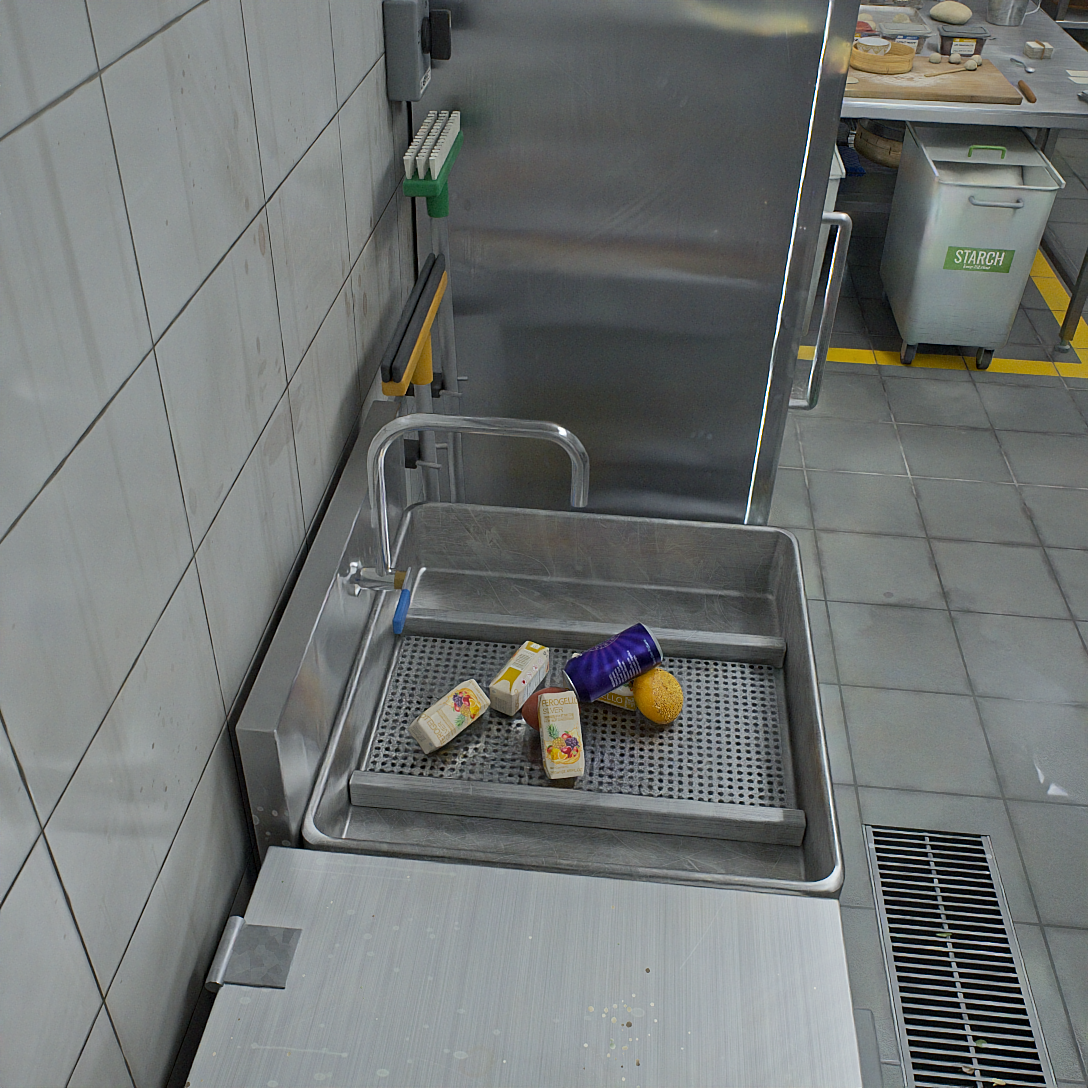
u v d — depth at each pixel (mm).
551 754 1360
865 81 3603
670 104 1702
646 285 1875
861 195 4514
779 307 1876
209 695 1065
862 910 2139
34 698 735
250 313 1098
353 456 1459
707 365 1951
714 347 1929
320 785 1235
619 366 1967
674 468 2080
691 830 1330
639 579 1700
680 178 1765
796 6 1607
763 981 1046
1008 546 3059
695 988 1039
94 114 756
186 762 1018
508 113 1732
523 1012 1016
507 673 1465
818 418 3568
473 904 1104
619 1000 1027
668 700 1440
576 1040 996
